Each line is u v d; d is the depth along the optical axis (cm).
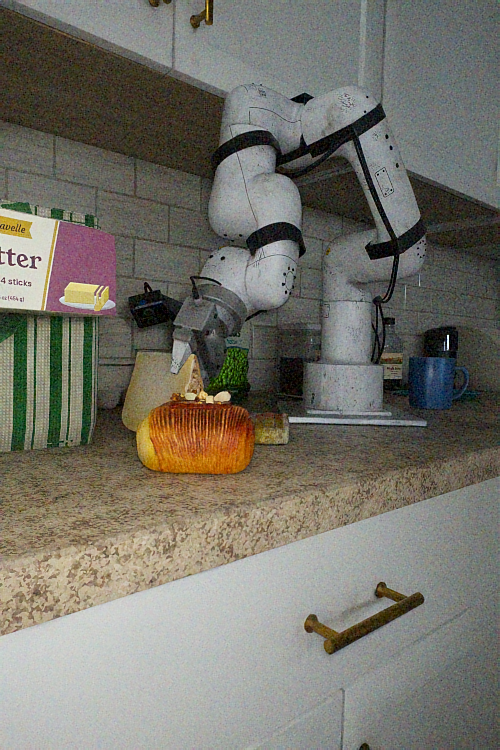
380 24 93.2
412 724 55.6
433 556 55.0
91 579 29.2
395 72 96.8
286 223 63.7
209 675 36.0
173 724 34.2
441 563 56.2
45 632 28.4
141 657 32.4
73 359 53.8
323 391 80.5
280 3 78.5
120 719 31.7
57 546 28.2
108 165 94.9
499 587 67.2
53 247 38.4
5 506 34.5
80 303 40.2
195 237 108.0
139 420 62.0
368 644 48.2
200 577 35.1
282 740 41.2
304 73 82.6
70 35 59.7
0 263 35.6
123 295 98.1
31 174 86.4
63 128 85.6
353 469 47.8
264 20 76.7
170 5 65.5
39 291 37.8
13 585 26.4
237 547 36.1
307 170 68.6
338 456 53.3
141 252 100.1
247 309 66.5
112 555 30.0
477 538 61.5
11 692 27.3
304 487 41.3
